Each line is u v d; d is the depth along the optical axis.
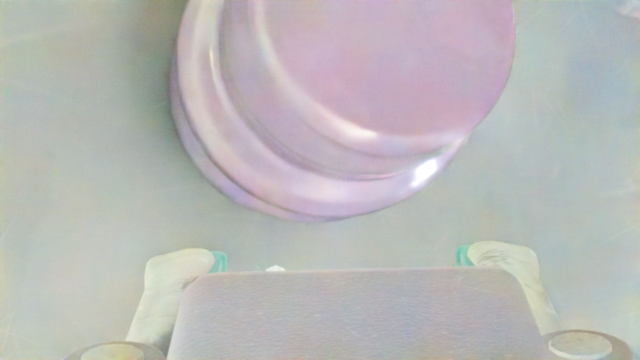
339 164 0.413
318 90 0.398
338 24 0.404
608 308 0.523
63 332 0.457
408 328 0.123
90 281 0.464
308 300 0.130
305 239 0.490
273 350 0.119
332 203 0.445
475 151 0.518
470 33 0.418
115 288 0.466
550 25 0.539
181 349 0.121
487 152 0.520
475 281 0.133
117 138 0.476
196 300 0.131
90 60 0.479
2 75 0.468
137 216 0.473
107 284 0.465
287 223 0.489
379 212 0.501
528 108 0.529
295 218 0.469
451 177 0.513
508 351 0.118
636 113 0.544
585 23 0.544
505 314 0.126
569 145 0.531
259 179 0.442
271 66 0.397
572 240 0.524
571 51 0.540
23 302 0.455
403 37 0.410
